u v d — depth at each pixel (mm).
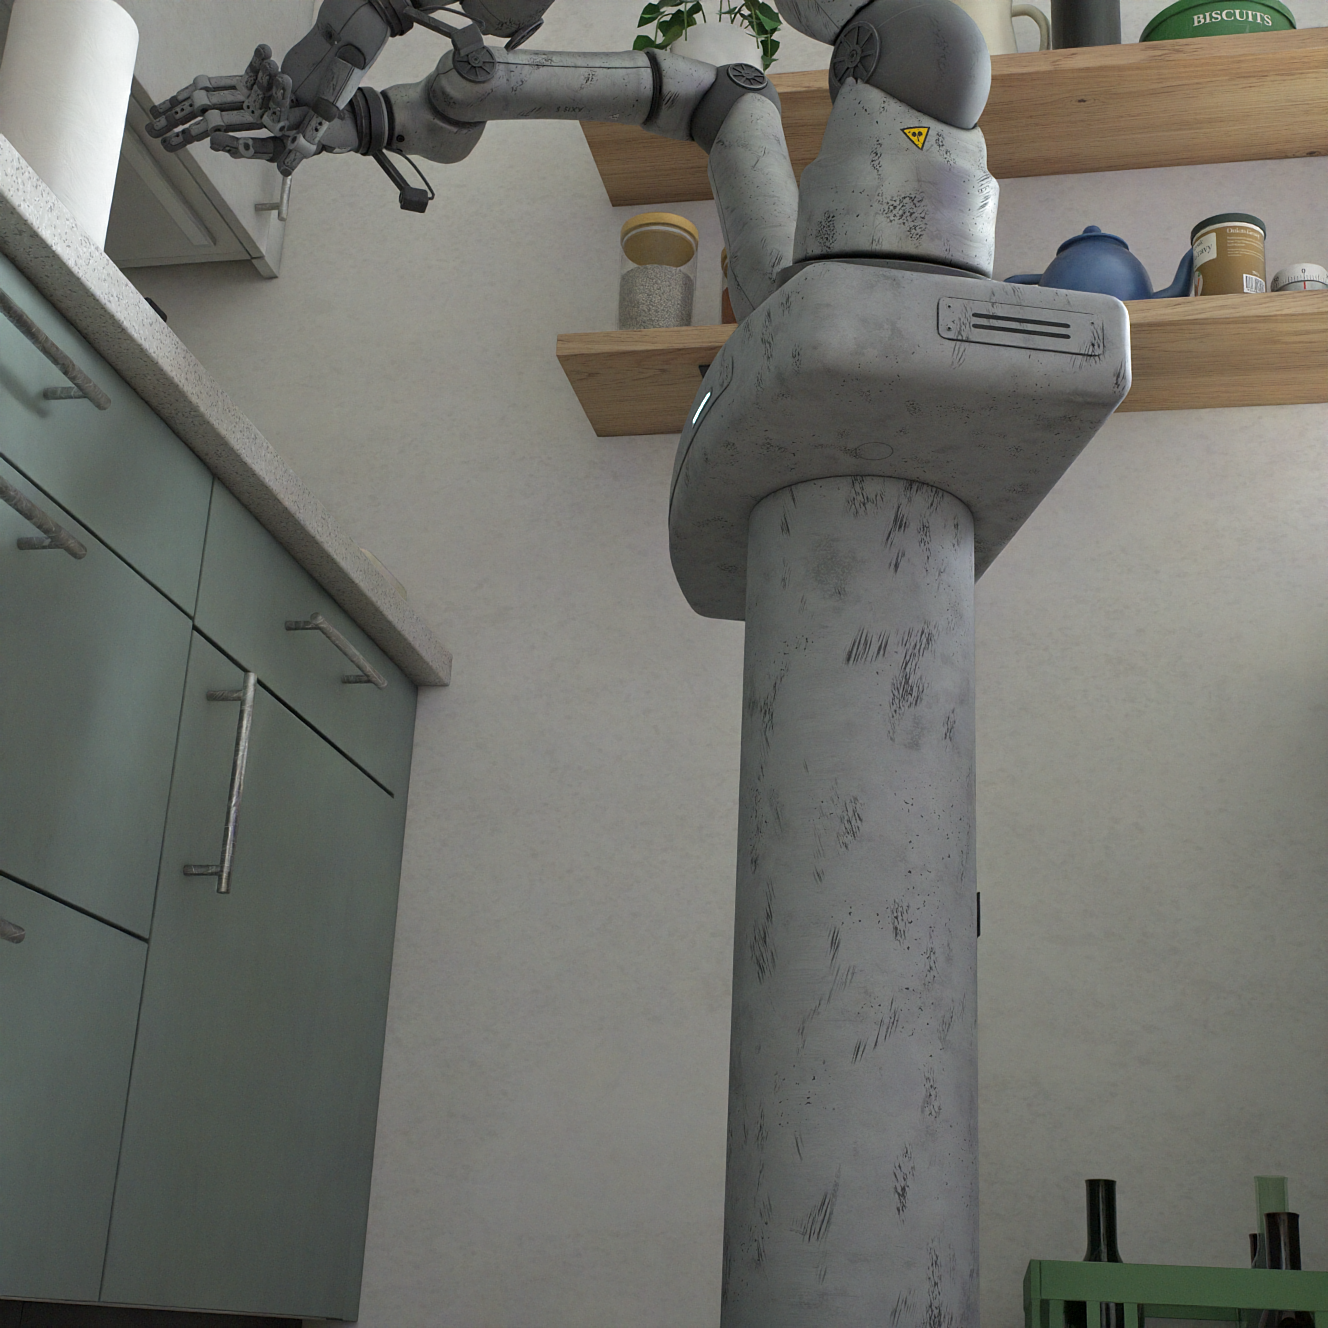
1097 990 2017
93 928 1502
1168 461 2202
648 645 2252
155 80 2190
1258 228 2074
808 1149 1222
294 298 2521
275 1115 1842
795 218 1802
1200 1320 1889
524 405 2397
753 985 1290
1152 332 2056
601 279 2437
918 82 1282
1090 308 1257
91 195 1483
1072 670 2140
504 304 2453
